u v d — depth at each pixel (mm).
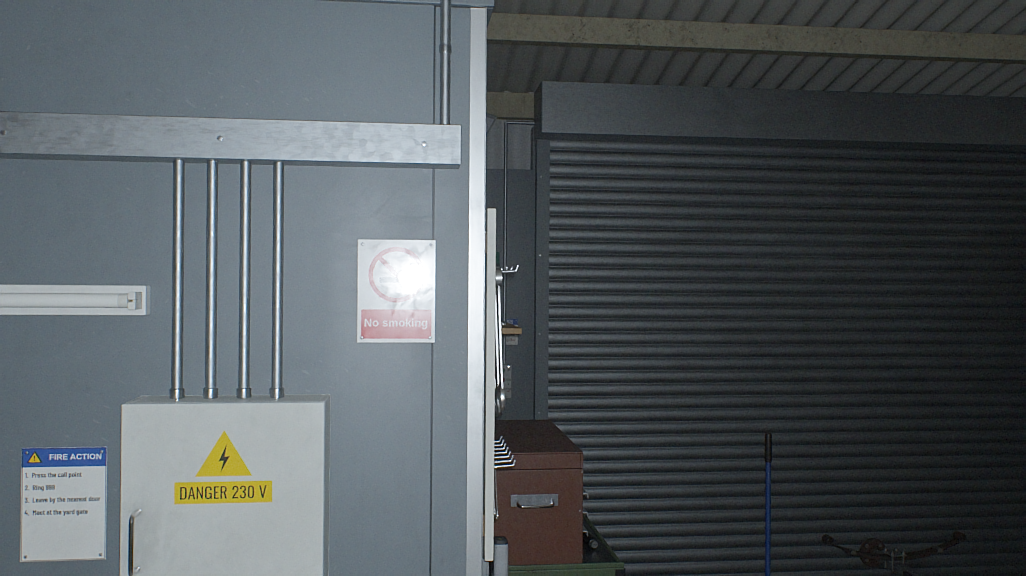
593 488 5060
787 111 4939
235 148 1599
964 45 4474
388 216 1705
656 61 4804
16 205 1626
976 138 5071
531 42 4242
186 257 1661
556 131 4785
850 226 5239
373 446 1700
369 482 1699
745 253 5168
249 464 1560
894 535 5266
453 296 1719
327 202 1692
